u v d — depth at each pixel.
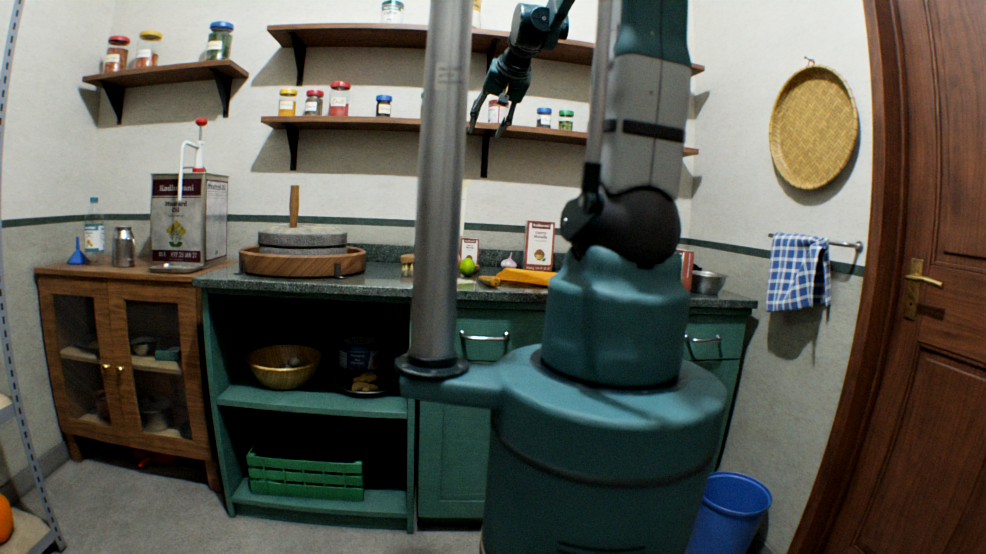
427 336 0.523
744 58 1.443
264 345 1.770
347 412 1.338
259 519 1.383
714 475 1.329
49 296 1.302
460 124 0.497
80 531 1.063
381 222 1.795
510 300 1.290
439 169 0.496
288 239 1.331
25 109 1.137
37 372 1.298
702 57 1.733
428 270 0.513
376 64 1.698
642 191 0.491
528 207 1.835
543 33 0.895
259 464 1.387
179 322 1.372
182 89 1.631
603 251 0.497
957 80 0.664
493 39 1.551
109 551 1.028
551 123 1.792
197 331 1.380
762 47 1.329
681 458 0.417
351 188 1.764
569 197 1.843
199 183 1.445
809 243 1.096
